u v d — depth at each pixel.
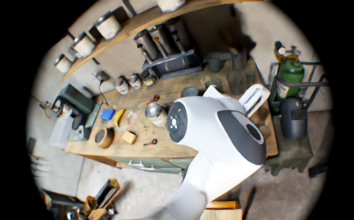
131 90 1.174
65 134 1.646
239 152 0.175
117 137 0.971
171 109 0.228
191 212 0.190
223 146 0.185
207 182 0.222
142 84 1.145
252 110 0.345
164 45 0.756
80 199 2.022
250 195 1.213
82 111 1.276
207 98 0.238
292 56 0.621
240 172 0.185
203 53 0.900
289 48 0.703
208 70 0.926
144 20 0.481
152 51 0.812
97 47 0.598
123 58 0.978
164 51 0.761
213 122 0.200
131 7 0.599
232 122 0.193
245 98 0.300
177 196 0.206
